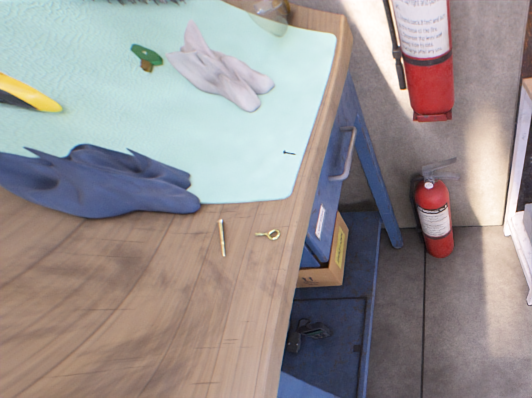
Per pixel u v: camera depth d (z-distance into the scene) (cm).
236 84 61.3
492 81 95.0
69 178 49.8
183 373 42.0
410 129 109.6
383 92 96.6
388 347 134.9
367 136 100.9
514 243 141.5
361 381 107.5
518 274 148.4
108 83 61.6
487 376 130.1
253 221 51.9
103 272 48.0
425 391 127.8
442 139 114.0
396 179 130.0
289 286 49.3
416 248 154.0
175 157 56.9
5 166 50.1
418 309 141.6
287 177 55.2
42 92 59.2
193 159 57.0
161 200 50.5
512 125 109.7
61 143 56.0
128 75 62.8
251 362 42.6
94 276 47.7
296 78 66.7
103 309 45.7
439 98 85.6
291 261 50.0
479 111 104.5
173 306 45.9
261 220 52.0
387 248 154.0
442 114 89.0
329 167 69.8
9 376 42.6
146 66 63.6
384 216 132.8
